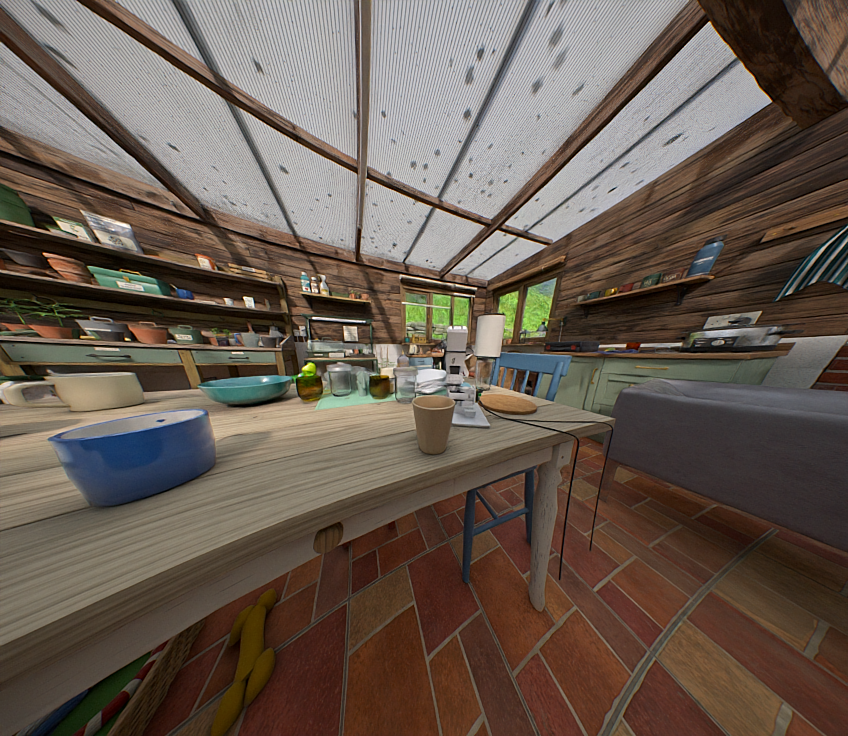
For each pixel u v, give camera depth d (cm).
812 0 103.5
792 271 144.0
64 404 55.1
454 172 156.0
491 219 203.8
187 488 27.3
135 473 25.2
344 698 57.7
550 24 105.9
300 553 29.4
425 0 98.4
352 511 25.0
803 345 142.1
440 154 144.3
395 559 82.8
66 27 122.9
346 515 24.8
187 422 27.2
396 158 146.3
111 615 18.3
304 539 29.2
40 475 32.8
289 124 132.0
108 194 188.5
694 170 171.1
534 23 105.0
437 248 250.6
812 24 107.8
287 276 234.7
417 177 158.7
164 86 131.1
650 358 151.9
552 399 74.8
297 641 65.6
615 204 203.8
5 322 184.2
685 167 174.3
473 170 155.5
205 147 154.4
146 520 23.5
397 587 74.7
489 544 89.4
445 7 99.7
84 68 133.9
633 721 59.0
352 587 75.1
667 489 133.3
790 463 78.6
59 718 57.7
